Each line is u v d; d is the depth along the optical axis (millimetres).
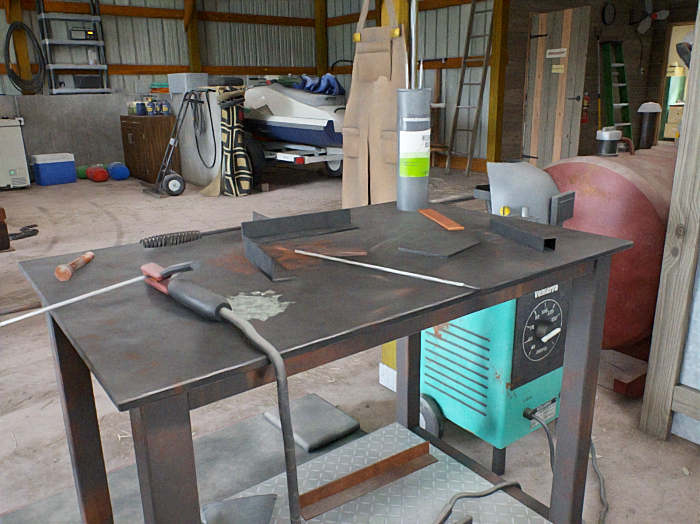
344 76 10346
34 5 7819
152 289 843
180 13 8982
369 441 1541
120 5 8453
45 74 7874
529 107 7853
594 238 1085
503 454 1745
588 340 1092
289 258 988
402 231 1164
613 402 2161
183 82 7132
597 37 8442
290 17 10108
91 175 7838
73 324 719
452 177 7743
